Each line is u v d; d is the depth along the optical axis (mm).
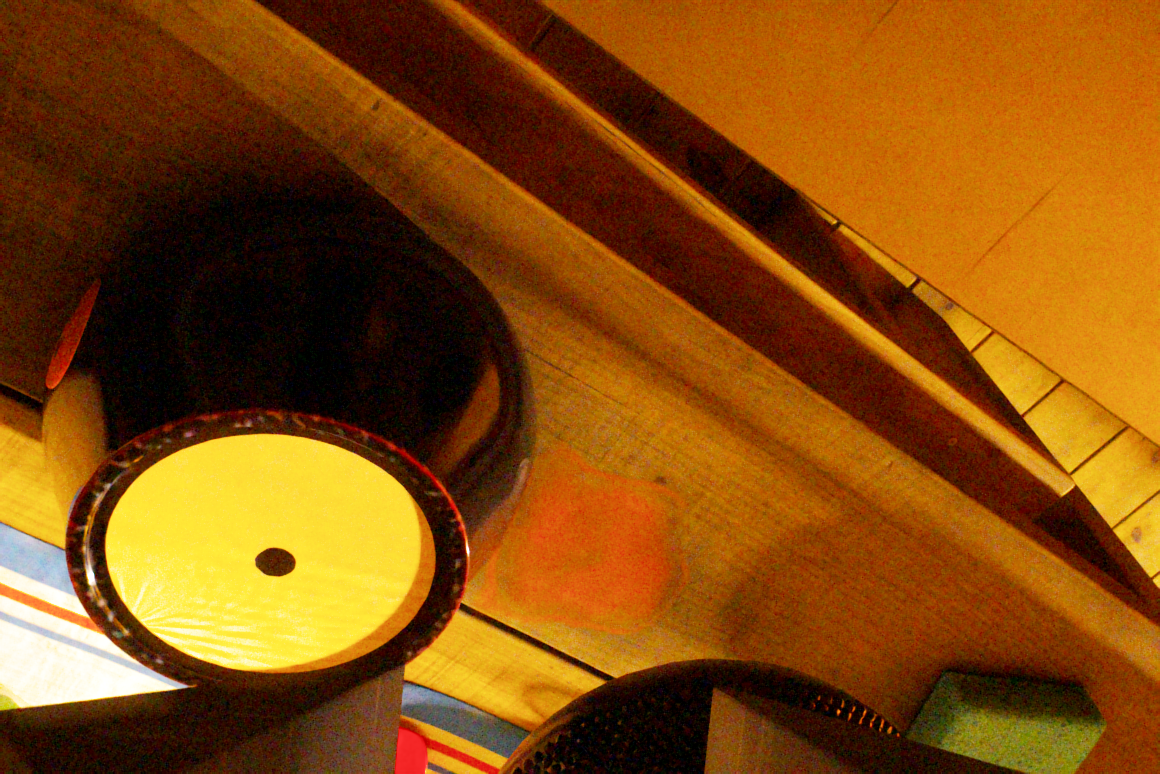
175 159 409
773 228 1266
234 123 404
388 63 703
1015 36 450
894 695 617
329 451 350
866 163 472
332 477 355
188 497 353
